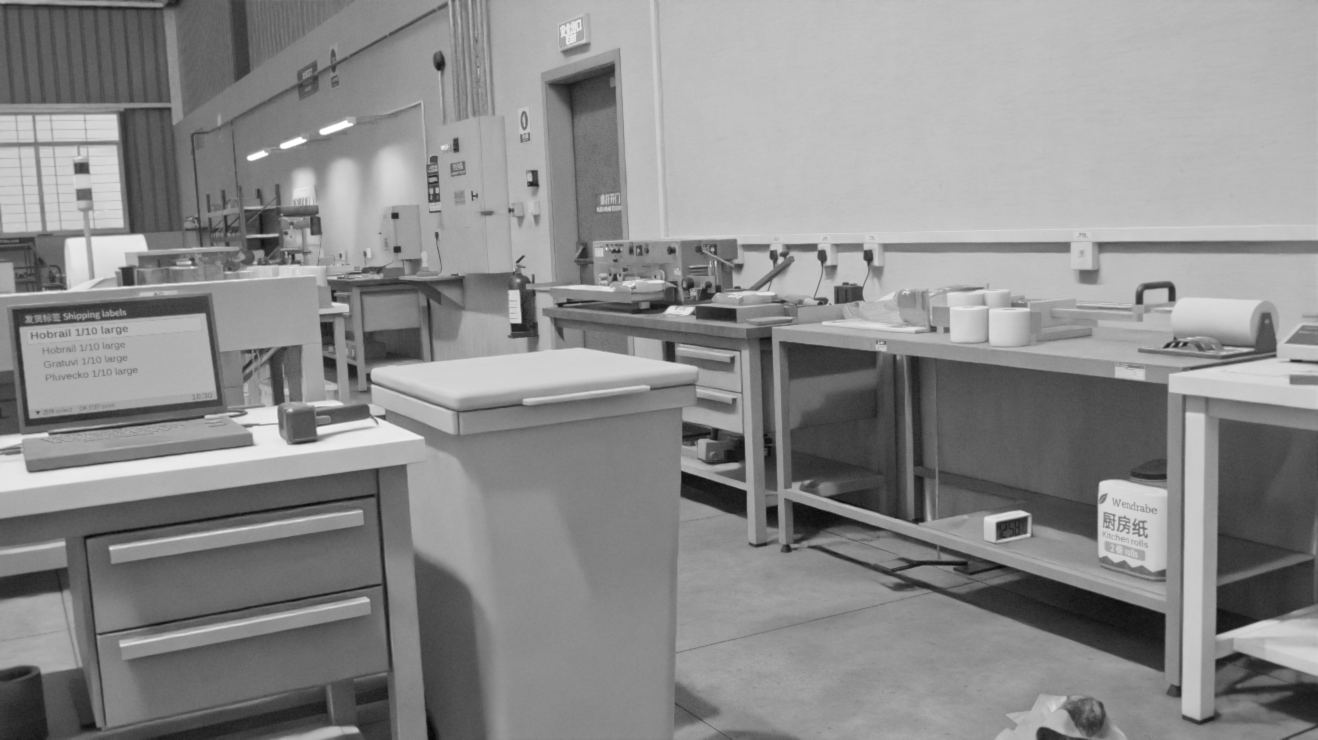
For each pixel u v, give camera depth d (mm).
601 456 2265
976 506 4437
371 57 10420
